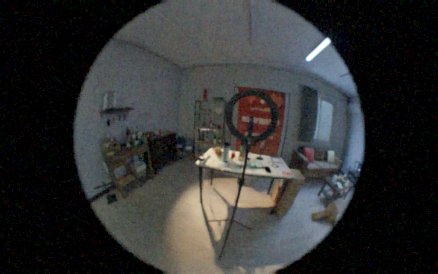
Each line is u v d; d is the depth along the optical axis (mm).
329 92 1701
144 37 892
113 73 855
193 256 531
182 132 3205
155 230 742
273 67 2134
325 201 984
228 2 431
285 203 1033
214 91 2694
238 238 817
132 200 1059
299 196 1397
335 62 600
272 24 701
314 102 1848
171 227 871
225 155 1251
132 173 1477
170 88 2528
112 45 458
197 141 2820
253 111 2277
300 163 1885
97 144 828
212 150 1676
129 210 850
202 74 2670
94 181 646
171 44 1398
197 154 2971
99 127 856
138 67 1349
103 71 616
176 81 2698
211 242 757
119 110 1144
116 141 1166
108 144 984
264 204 1377
